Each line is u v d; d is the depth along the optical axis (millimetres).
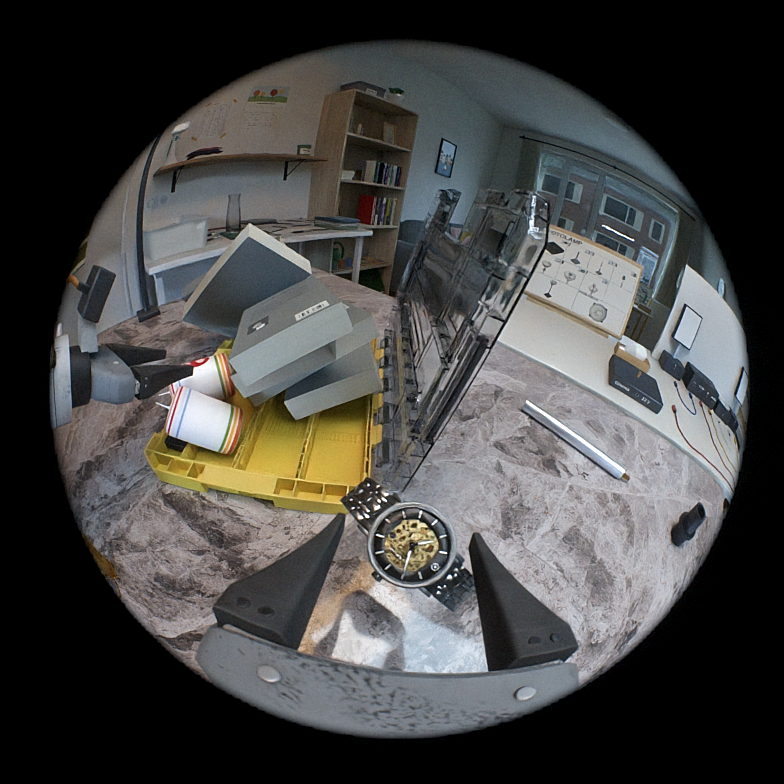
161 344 433
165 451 265
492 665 63
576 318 936
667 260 2526
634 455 393
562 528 278
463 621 194
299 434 334
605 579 221
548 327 812
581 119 1633
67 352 106
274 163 1402
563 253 948
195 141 879
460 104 2217
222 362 300
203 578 179
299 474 266
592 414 469
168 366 225
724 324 567
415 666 158
